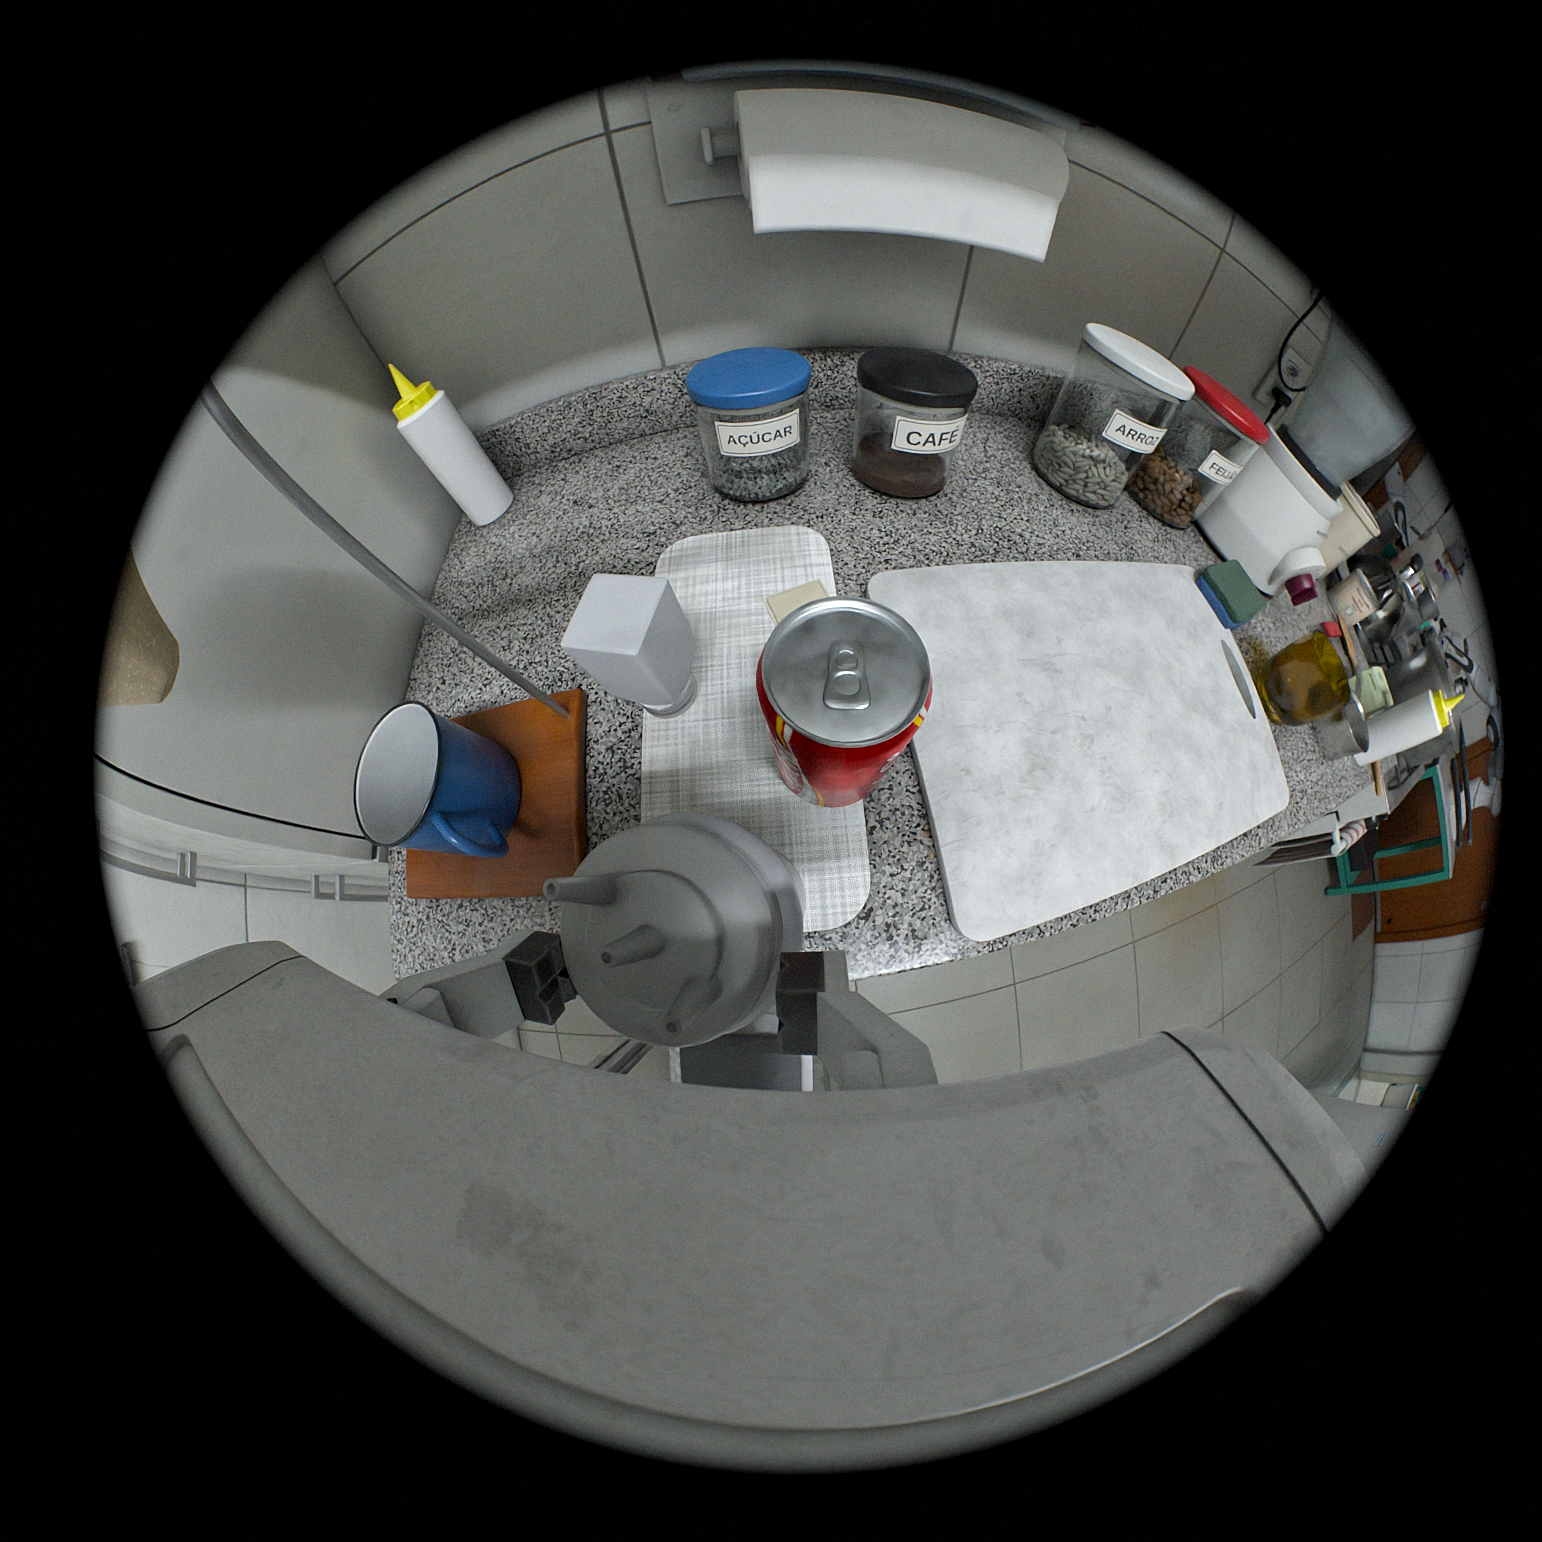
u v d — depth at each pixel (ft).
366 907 1.920
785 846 0.802
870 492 1.053
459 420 0.764
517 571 1.026
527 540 1.060
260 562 0.388
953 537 1.004
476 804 0.656
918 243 0.612
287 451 0.355
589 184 0.313
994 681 0.850
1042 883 0.738
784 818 0.816
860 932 0.763
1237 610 0.835
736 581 0.965
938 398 0.711
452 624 0.480
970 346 0.962
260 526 0.358
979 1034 3.155
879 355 0.756
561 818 0.785
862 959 0.749
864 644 0.490
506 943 0.268
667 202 0.434
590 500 1.090
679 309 0.790
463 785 0.618
